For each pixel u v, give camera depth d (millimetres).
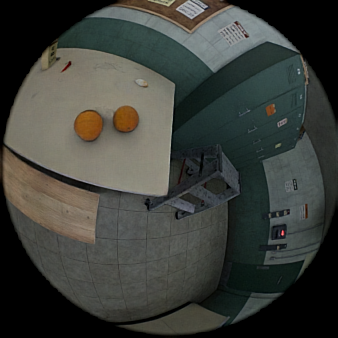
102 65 240
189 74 744
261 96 449
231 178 605
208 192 756
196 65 636
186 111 938
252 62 309
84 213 304
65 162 137
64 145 140
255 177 1632
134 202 872
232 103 607
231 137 1011
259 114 615
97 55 222
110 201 737
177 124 1022
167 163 318
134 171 244
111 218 690
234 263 1196
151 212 942
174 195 677
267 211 1191
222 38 292
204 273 1016
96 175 181
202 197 692
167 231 970
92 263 385
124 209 792
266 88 366
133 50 466
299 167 783
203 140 1131
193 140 1149
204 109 722
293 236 473
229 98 572
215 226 1515
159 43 429
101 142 206
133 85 325
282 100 366
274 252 633
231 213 1855
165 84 486
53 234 262
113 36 253
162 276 688
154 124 333
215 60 541
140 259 674
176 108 1177
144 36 340
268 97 424
